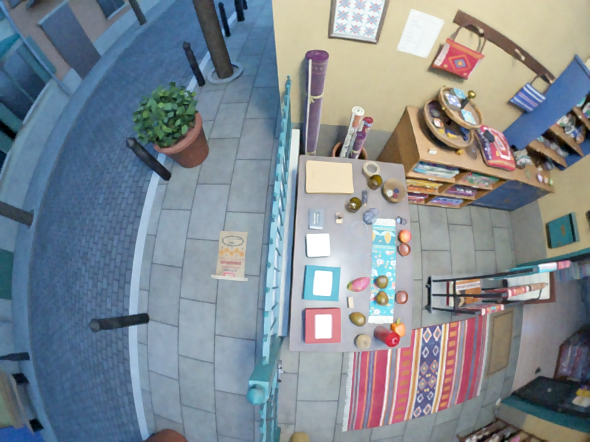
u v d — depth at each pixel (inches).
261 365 32.20
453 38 27.65
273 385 38.14
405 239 45.33
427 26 28.77
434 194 69.90
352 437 57.55
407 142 56.88
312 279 43.53
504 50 25.07
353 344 41.67
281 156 43.63
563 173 44.12
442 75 40.52
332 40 37.81
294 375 66.12
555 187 49.89
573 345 45.10
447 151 50.00
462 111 38.22
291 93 55.40
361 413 60.79
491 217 82.02
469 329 68.25
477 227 80.65
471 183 59.26
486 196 69.32
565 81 18.01
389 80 46.81
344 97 55.39
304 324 43.00
